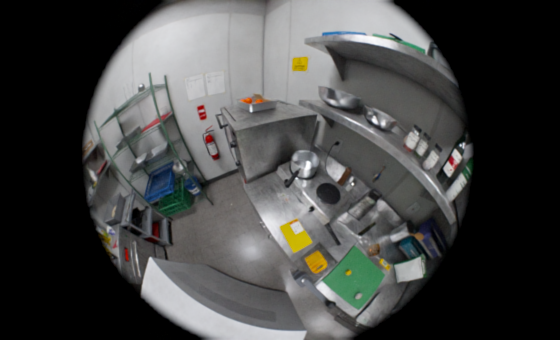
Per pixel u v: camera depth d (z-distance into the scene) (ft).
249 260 2.986
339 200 1.811
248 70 3.516
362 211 1.559
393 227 1.296
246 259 3.004
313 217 1.836
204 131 4.038
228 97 3.824
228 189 5.541
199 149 4.318
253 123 1.830
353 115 1.396
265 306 0.836
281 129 2.140
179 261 2.054
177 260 2.044
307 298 1.651
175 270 0.785
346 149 2.324
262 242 3.640
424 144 0.508
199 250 2.849
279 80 3.325
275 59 2.953
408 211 1.034
